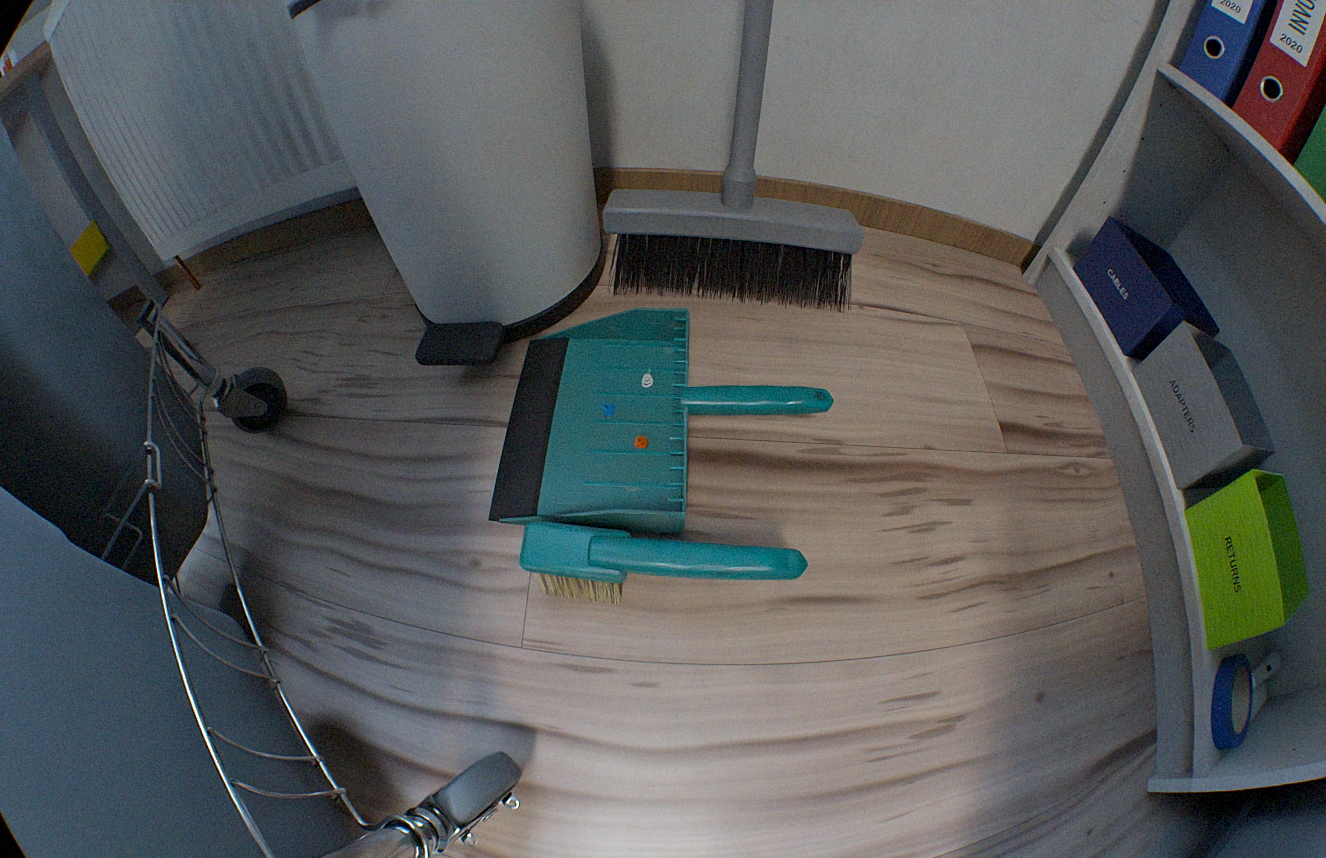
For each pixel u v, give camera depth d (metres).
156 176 0.249
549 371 0.416
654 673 0.296
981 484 0.380
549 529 0.286
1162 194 0.323
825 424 0.406
